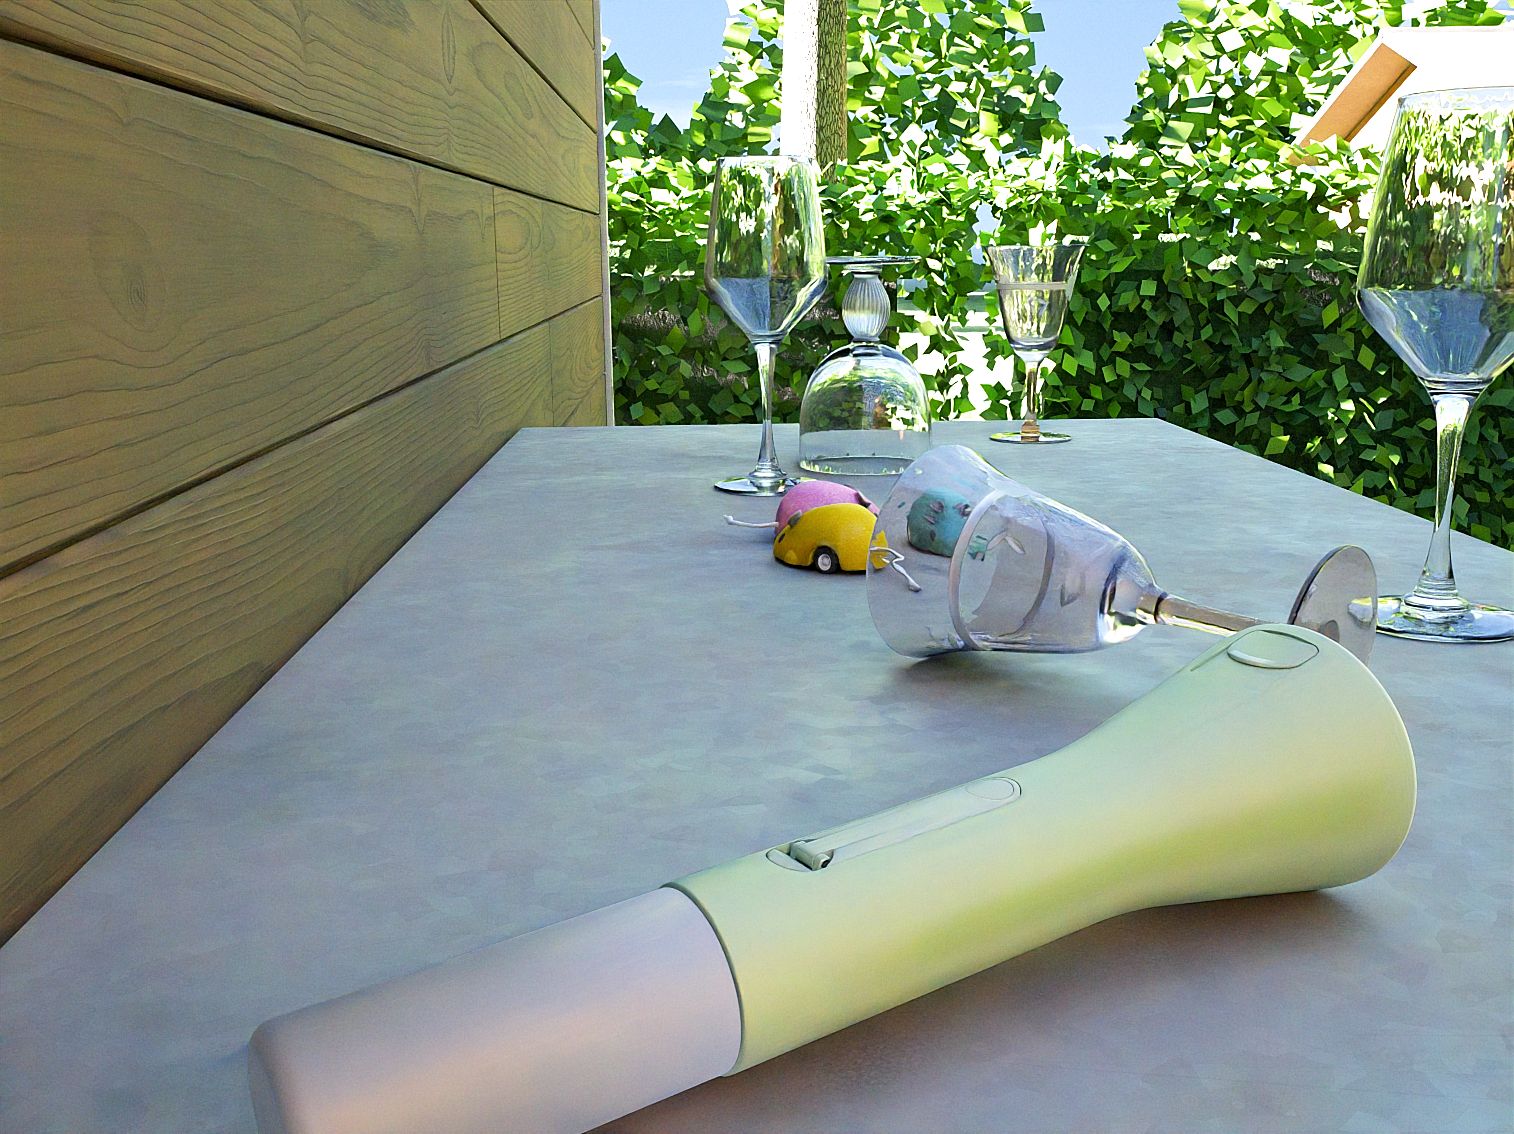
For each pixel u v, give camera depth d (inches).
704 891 11.23
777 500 38.55
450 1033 9.86
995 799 12.60
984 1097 11.48
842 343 130.74
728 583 29.11
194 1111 11.41
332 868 15.87
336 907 14.93
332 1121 9.33
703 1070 10.83
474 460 45.34
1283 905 14.73
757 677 22.73
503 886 15.38
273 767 19.00
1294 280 129.91
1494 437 132.73
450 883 15.46
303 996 13.15
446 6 41.72
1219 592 27.90
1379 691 13.96
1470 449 133.27
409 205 35.93
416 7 37.28
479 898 15.10
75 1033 12.57
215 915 14.78
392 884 15.46
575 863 15.93
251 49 23.47
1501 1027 12.41
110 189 17.77
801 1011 11.10
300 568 25.79
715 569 30.38
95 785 17.05
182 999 13.12
